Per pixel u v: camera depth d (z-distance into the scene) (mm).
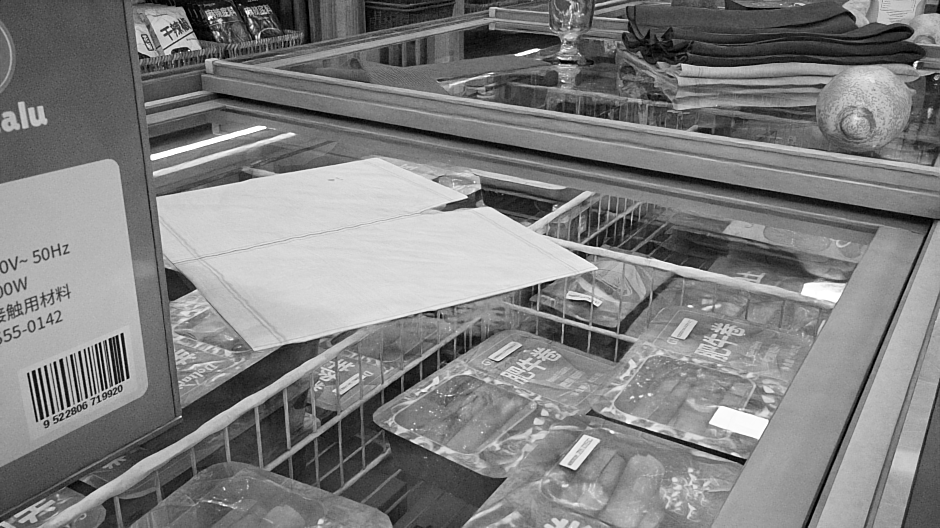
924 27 1293
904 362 459
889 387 435
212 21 2494
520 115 839
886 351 470
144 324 382
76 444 367
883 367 454
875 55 1058
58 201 335
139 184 363
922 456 352
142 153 362
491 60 1152
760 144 726
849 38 1046
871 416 411
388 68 1011
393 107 904
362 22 2848
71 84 328
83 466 373
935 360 417
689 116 1555
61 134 330
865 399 426
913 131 1385
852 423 408
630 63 2088
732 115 1392
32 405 346
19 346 335
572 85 1840
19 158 318
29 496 354
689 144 759
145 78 1050
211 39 2507
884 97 731
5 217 319
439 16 2978
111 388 376
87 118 337
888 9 1408
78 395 362
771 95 1373
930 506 325
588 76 1831
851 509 348
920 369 411
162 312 390
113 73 342
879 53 1049
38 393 347
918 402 382
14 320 331
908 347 474
